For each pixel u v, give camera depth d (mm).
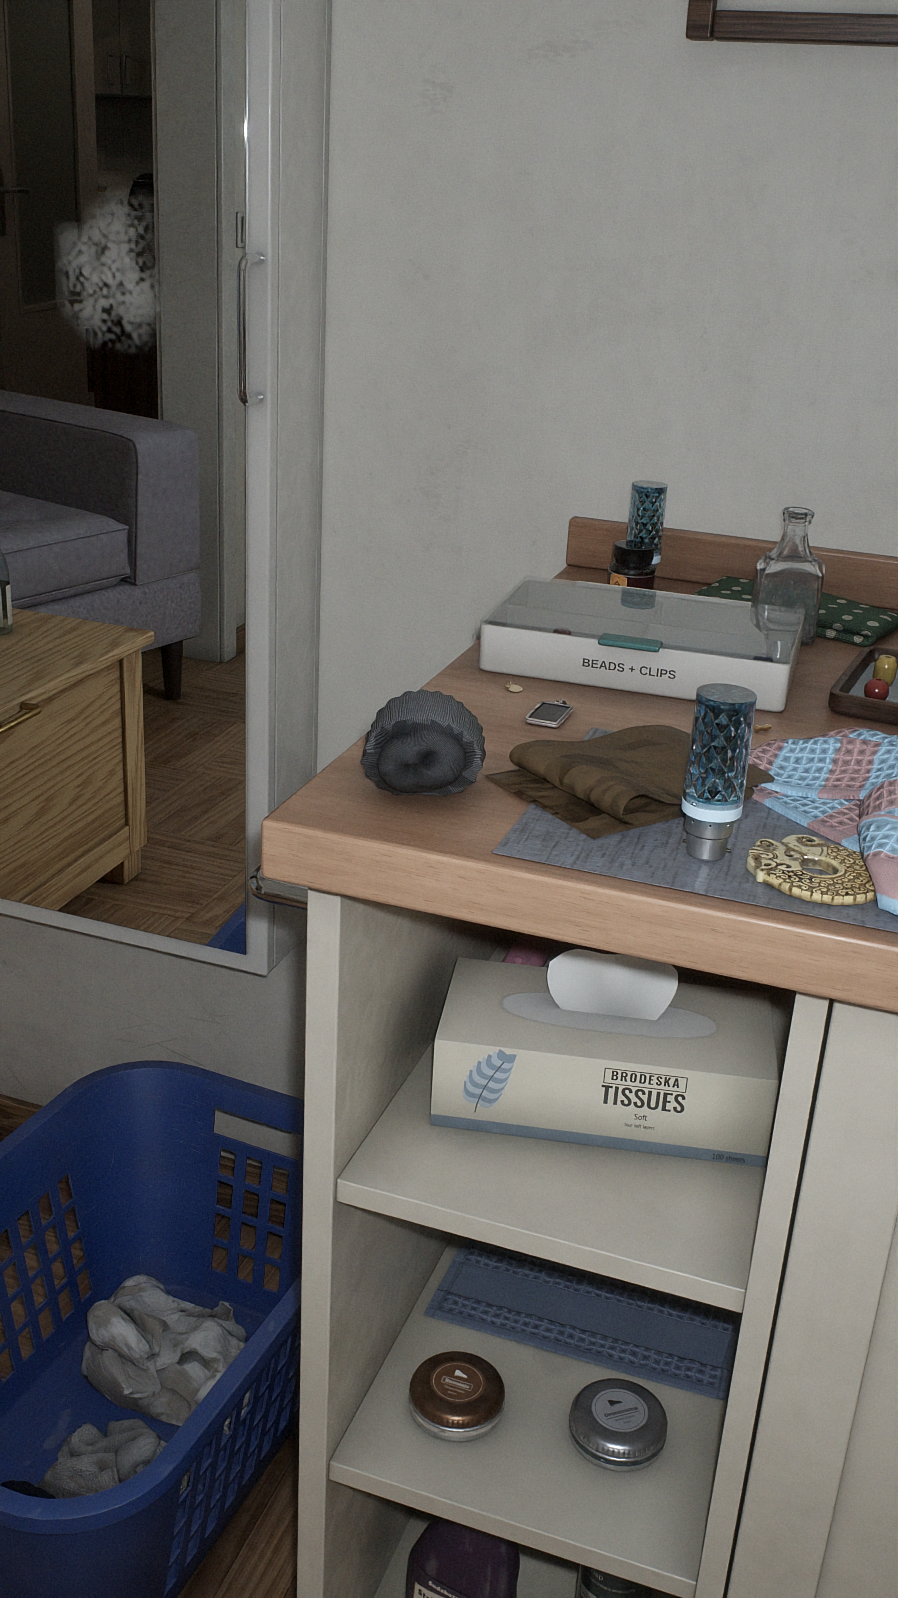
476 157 1333
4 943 1863
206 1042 1808
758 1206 971
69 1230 1822
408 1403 1127
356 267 1406
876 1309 865
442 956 1122
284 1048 1769
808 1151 843
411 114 1339
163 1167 1703
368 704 1567
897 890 759
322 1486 1077
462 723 864
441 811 863
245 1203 1861
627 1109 1007
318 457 1473
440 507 1462
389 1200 967
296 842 838
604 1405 1103
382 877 827
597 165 1301
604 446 1386
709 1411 1134
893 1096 812
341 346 1439
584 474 1402
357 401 1453
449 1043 1007
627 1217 955
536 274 1352
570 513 1420
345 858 831
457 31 1301
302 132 1316
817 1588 961
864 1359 879
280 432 1382
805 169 1245
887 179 1227
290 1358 1441
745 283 1294
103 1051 1871
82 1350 1636
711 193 1277
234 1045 1794
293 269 1348
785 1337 893
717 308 1309
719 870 806
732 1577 975
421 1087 1077
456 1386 1113
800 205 1257
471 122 1324
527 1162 1002
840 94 1217
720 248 1290
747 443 1341
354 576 1520
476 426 1421
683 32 1240
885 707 1033
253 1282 1695
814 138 1235
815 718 1044
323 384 1453
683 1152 1013
